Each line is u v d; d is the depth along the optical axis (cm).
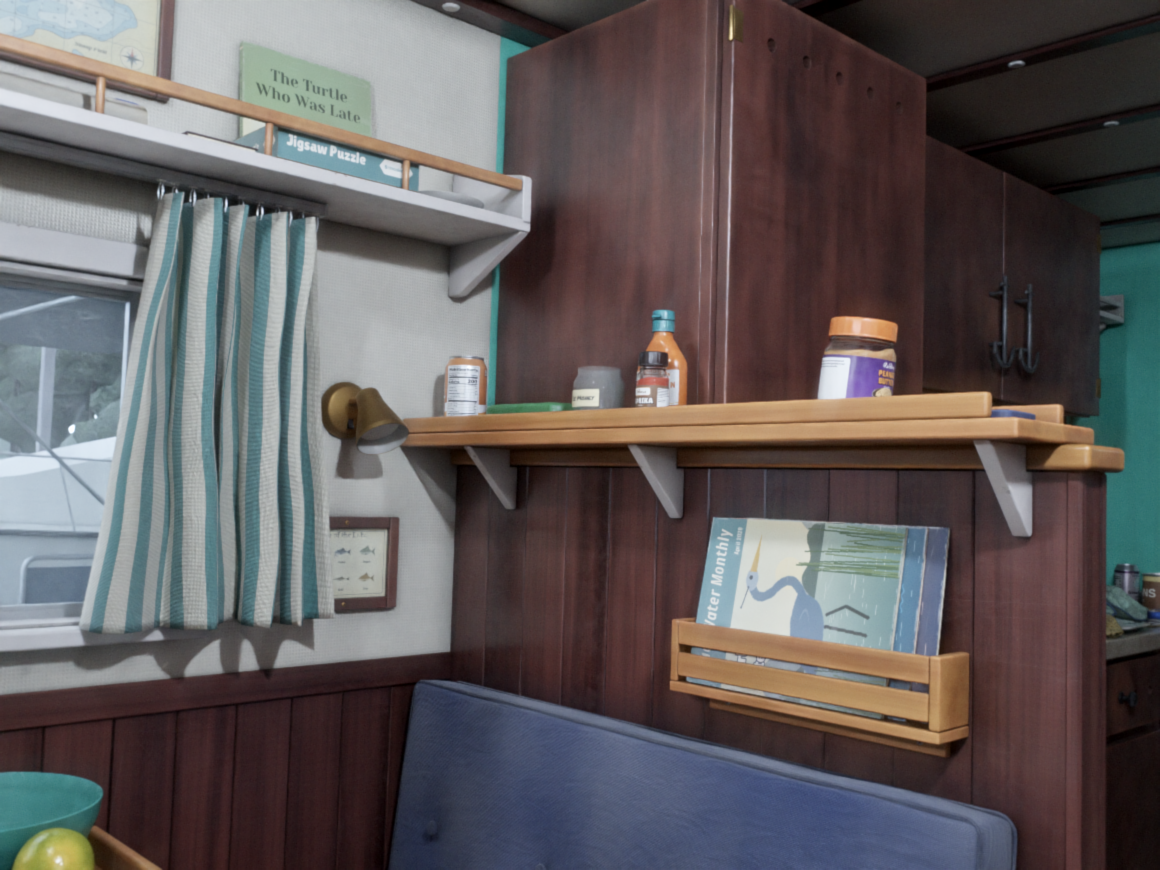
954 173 228.2
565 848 141.8
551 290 177.9
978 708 113.9
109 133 126.5
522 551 167.9
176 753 148.3
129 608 135.3
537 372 179.2
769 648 125.3
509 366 184.5
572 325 173.8
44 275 139.8
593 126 173.1
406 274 175.2
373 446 161.8
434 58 179.9
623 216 166.9
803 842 116.7
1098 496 110.7
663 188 161.2
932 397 107.5
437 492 178.5
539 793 146.2
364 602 167.1
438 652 178.0
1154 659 258.6
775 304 160.3
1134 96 215.0
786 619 127.2
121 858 122.7
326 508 154.6
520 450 167.5
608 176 169.9
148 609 138.9
